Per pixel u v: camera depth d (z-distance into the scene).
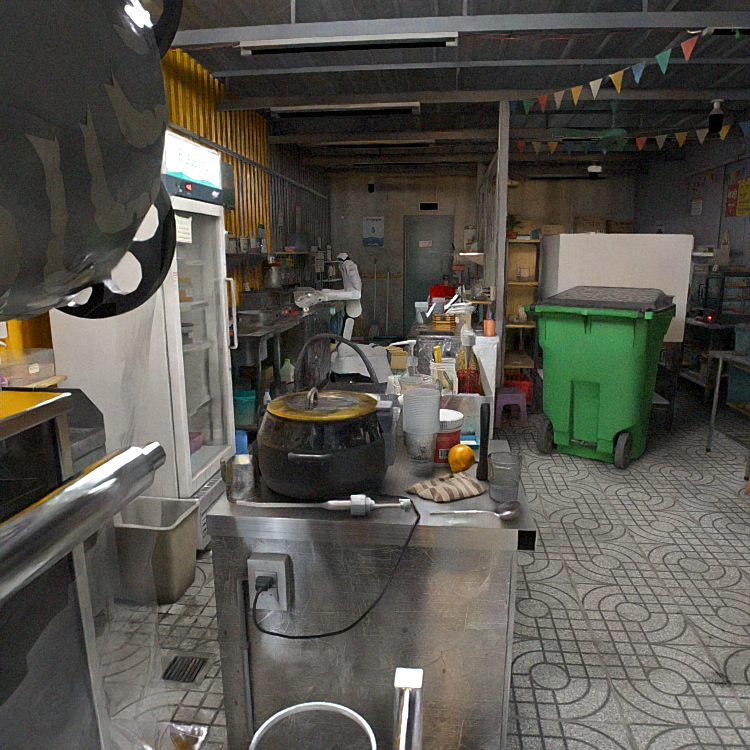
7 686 0.163
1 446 0.162
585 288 4.294
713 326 5.263
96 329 2.538
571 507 3.283
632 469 3.854
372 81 5.155
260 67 4.770
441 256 9.829
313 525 1.259
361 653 1.316
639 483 3.616
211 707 1.817
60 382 2.610
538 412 5.266
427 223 9.749
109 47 0.120
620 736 1.691
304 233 7.372
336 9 3.681
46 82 0.101
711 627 2.192
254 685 1.367
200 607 2.351
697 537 2.909
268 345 5.574
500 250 4.827
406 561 1.257
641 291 4.037
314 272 8.777
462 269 7.358
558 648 2.094
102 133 0.120
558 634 2.174
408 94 4.674
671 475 3.741
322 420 1.312
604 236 4.468
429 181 9.574
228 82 4.813
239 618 1.317
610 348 3.722
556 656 2.052
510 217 5.524
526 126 6.712
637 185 9.194
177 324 2.513
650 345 3.734
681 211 7.450
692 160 7.108
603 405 3.824
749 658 2.010
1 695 0.161
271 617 1.323
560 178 8.865
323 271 8.891
